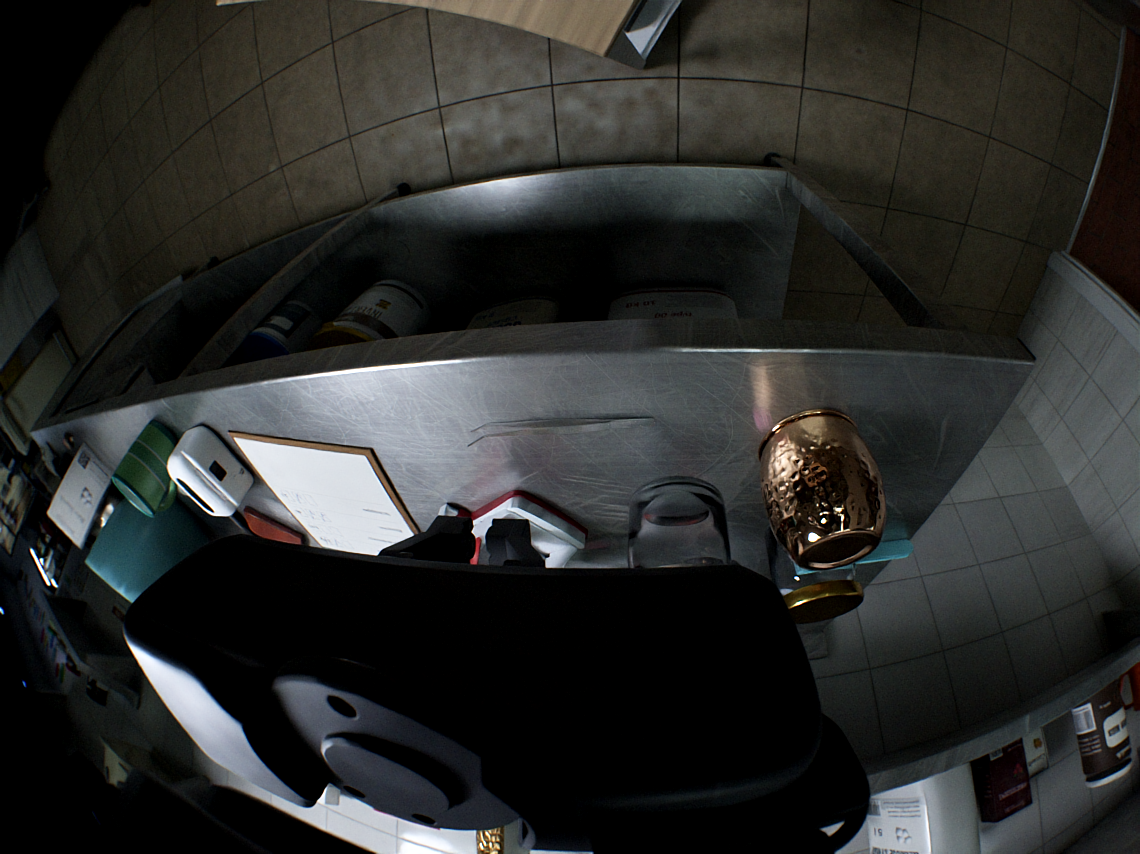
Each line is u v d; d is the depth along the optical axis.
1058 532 0.936
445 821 0.064
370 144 0.776
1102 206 0.845
